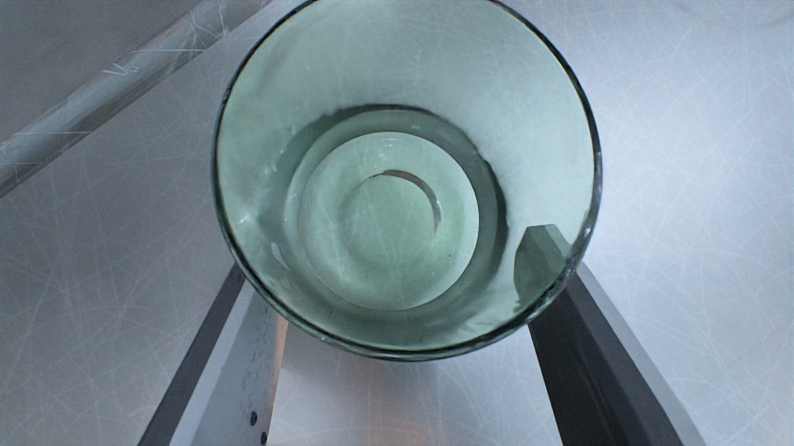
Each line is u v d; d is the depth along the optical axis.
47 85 0.943
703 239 0.163
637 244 0.161
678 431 0.056
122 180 0.150
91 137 0.151
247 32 0.160
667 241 0.162
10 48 0.947
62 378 0.141
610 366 0.065
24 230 0.145
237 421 0.073
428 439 0.147
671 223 0.163
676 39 0.172
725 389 0.156
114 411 0.141
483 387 0.150
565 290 0.081
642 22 0.172
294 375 0.146
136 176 0.150
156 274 0.147
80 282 0.145
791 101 0.173
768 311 0.161
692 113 0.169
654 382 0.062
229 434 0.070
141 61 0.155
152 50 0.156
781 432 0.156
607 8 0.172
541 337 0.091
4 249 0.144
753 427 0.155
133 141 0.152
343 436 0.145
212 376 0.067
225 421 0.068
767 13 0.177
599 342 0.069
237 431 0.073
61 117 0.151
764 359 0.159
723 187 0.166
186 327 0.145
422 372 0.149
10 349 0.141
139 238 0.148
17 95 0.935
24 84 0.939
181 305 0.146
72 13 0.967
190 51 0.157
